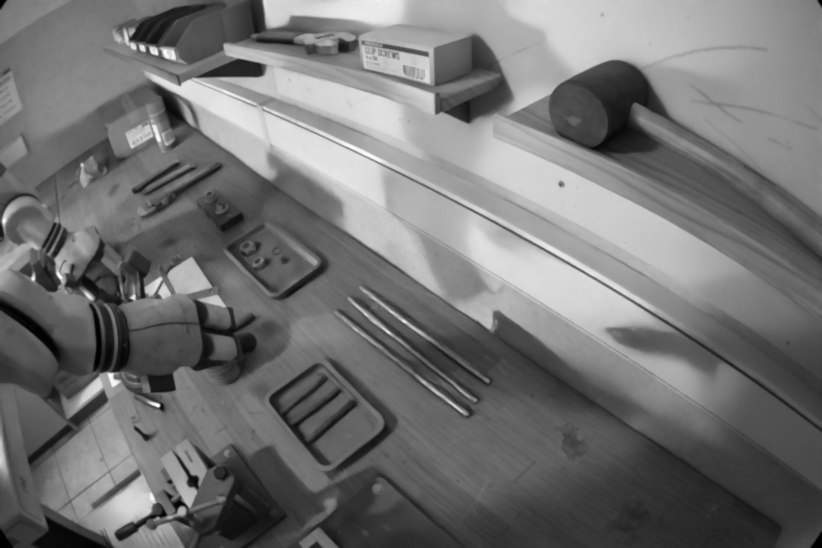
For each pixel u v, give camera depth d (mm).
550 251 495
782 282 204
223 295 836
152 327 310
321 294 826
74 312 253
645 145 306
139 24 897
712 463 487
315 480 571
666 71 284
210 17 644
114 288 869
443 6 408
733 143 270
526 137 315
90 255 588
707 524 446
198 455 495
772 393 326
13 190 455
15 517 323
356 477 574
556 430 605
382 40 393
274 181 1106
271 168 1075
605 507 506
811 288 185
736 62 229
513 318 682
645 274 449
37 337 212
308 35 531
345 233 956
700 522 452
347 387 660
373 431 606
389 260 876
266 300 822
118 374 683
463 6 391
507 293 659
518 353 709
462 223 582
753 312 324
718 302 355
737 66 231
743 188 235
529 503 528
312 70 466
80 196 1209
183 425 630
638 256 411
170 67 691
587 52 330
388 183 657
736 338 375
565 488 537
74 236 572
